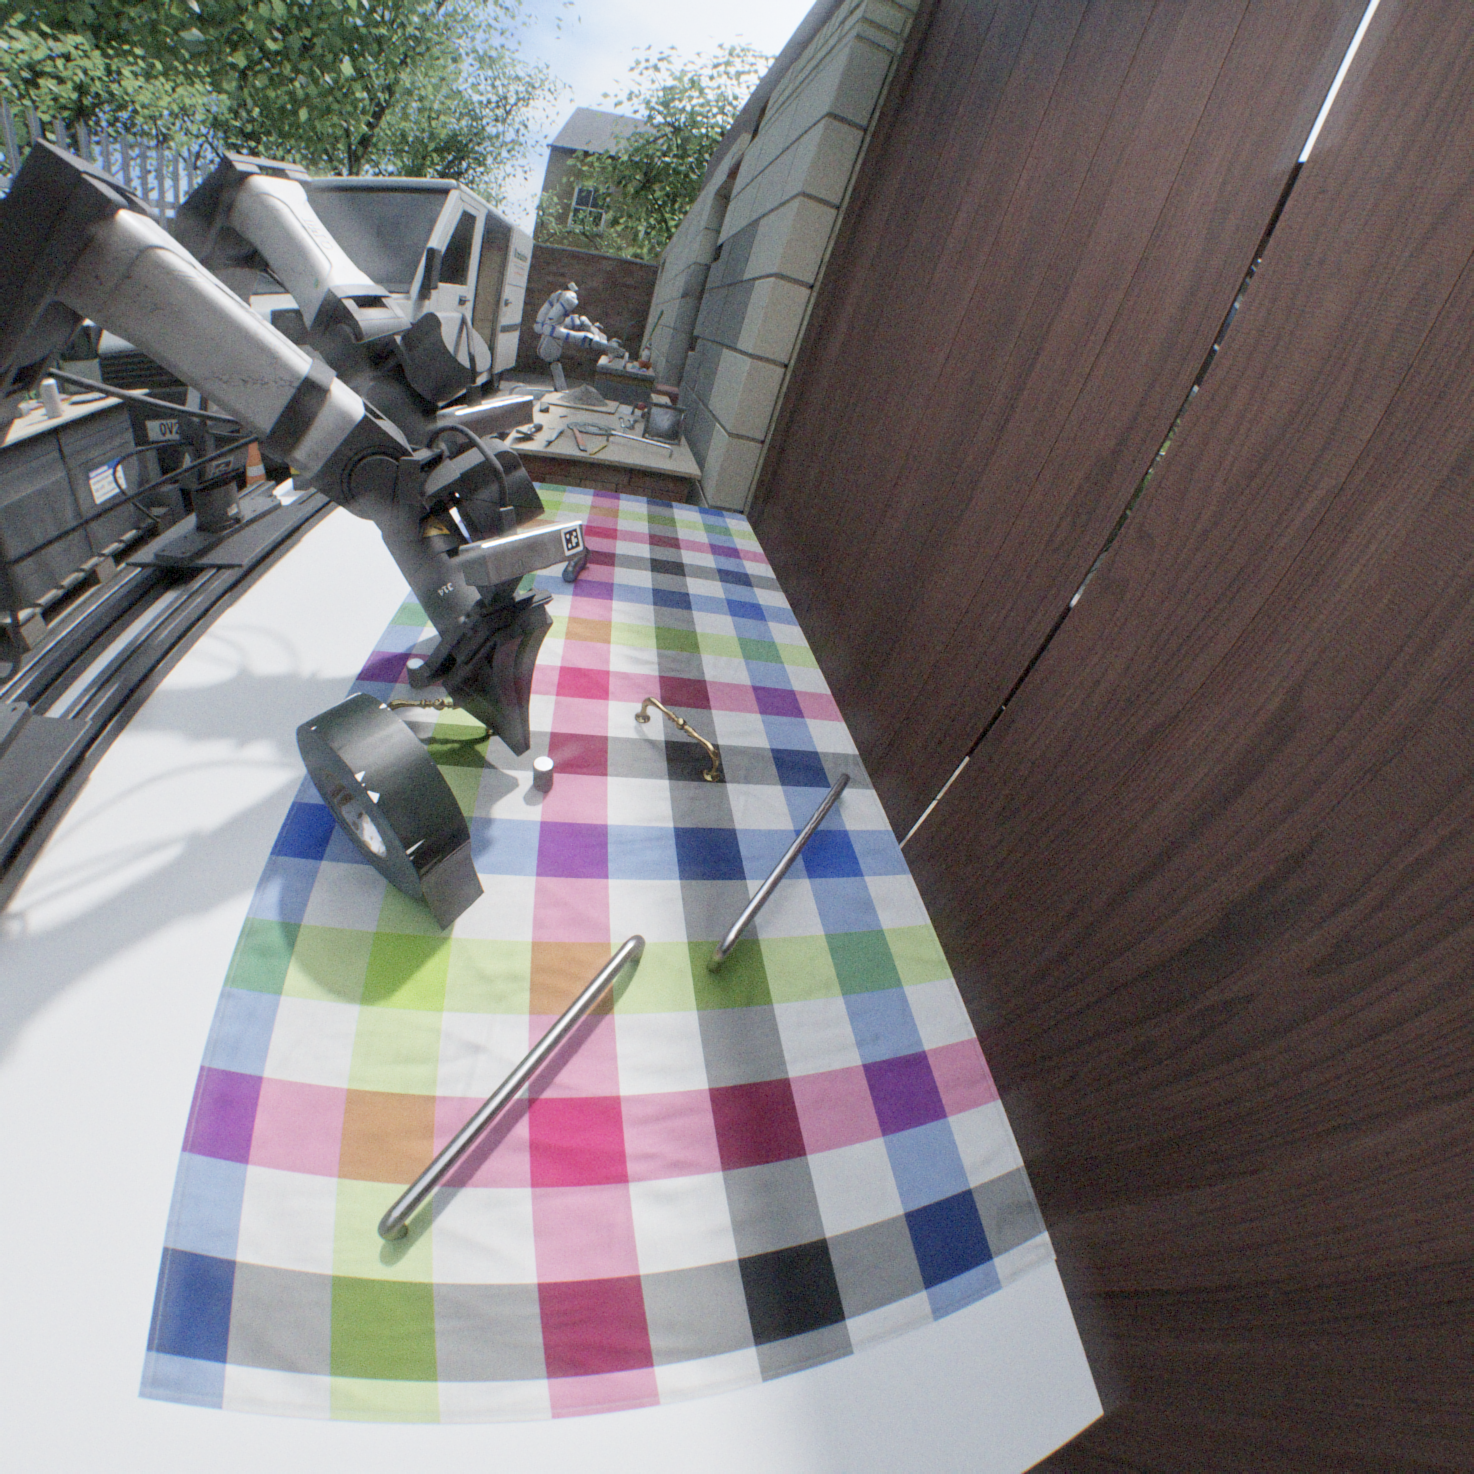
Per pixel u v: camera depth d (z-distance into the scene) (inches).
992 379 22.97
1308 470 9.95
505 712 15.36
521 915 13.34
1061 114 14.78
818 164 33.72
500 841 14.81
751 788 19.47
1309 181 6.95
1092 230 15.46
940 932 25.76
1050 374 19.35
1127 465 16.28
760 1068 12.06
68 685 11.85
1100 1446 8.65
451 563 13.30
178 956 8.74
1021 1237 9.53
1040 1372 6.75
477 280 122.37
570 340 126.30
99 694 11.00
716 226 92.29
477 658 13.58
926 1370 6.87
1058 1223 15.10
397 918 12.02
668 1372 6.29
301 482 27.55
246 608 18.43
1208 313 11.81
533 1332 6.29
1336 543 9.53
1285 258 8.67
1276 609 11.51
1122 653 17.04
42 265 2.99
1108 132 12.91
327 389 8.66
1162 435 14.66
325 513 25.78
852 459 37.41
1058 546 19.88
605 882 14.92
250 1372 3.68
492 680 14.83
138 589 15.32
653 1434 5.24
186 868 10.33
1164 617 15.33
